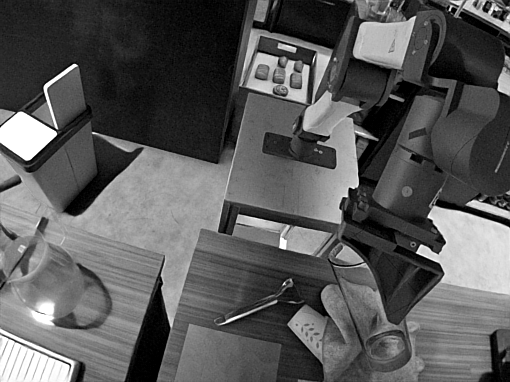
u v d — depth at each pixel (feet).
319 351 1.763
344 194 2.643
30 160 3.786
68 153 4.533
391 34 1.126
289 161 2.732
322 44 10.126
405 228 0.867
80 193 5.401
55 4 4.027
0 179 5.163
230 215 2.602
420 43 0.808
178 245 5.253
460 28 0.725
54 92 3.735
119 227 5.206
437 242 0.850
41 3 4.018
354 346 1.702
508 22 8.808
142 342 2.047
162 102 5.340
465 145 0.625
